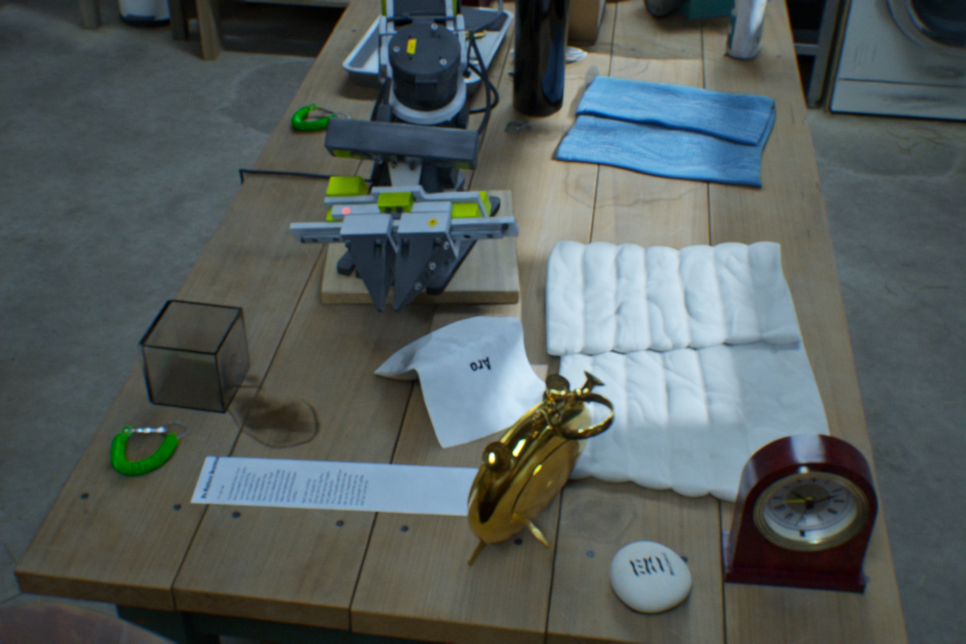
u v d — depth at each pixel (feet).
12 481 7.275
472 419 3.790
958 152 10.834
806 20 11.620
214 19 12.116
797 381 3.967
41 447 7.524
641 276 4.402
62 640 2.294
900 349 8.447
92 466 3.658
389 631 3.253
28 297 8.836
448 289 4.341
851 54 11.023
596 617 3.209
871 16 10.791
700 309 4.229
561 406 3.080
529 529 3.467
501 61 6.098
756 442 3.727
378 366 4.070
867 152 10.814
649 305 4.260
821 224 4.850
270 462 3.678
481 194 3.391
